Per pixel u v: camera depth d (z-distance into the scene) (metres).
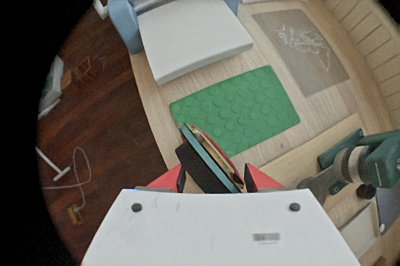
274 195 0.093
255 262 0.054
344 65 0.346
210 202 0.086
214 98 0.294
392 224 0.330
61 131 0.901
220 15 0.251
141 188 0.103
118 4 0.167
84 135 0.937
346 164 0.265
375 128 0.342
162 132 0.283
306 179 0.243
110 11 0.167
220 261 0.054
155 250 0.054
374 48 0.321
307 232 0.067
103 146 0.954
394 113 0.354
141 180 0.973
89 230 0.866
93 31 1.001
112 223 0.061
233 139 0.292
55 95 0.858
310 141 0.291
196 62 0.240
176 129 0.286
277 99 0.308
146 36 0.232
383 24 0.242
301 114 0.316
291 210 0.081
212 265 0.052
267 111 0.303
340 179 0.264
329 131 0.298
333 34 0.355
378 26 0.266
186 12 0.245
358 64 0.355
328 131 0.297
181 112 0.285
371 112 0.344
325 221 0.072
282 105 0.308
